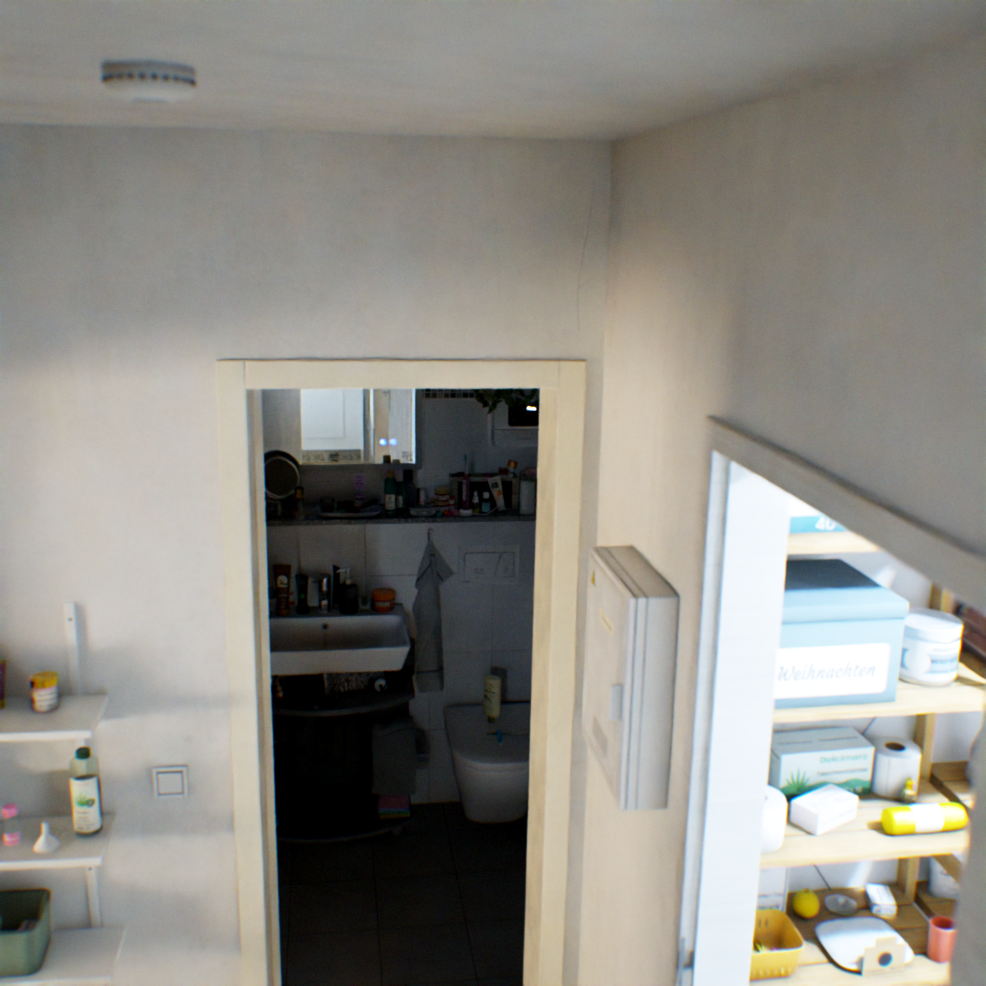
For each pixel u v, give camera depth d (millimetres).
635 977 2312
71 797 2552
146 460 2404
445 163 2359
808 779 2443
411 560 4359
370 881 4048
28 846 2418
